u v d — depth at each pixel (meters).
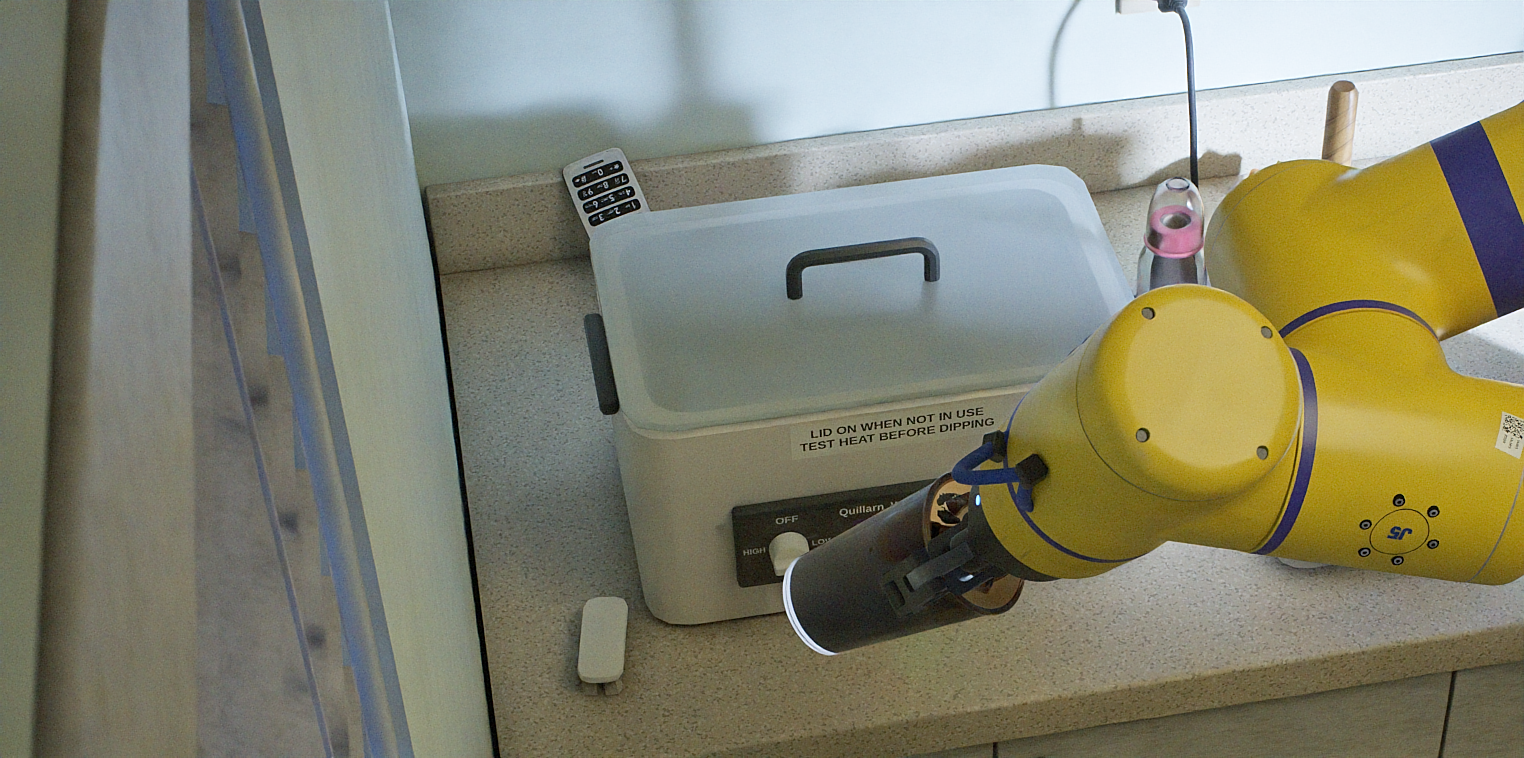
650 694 1.927
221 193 0.698
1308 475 1.256
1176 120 2.340
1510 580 1.320
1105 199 2.368
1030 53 2.290
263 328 0.728
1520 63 2.376
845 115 2.293
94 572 0.289
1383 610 1.986
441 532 1.523
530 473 2.104
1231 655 1.953
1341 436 1.258
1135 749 2.011
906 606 1.458
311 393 0.703
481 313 2.253
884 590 1.474
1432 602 1.992
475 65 2.188
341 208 0.977
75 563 0.285
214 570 0.534
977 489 1.410
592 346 1.958
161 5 0.440
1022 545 1.354
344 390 0.835
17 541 0.270
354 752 0.847
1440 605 1.990
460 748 1.328
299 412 0.707
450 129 2.223
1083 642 1.963
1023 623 1.978
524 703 1.921
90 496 0.295
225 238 0.684
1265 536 1.278
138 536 0.325
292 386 0.701
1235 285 1.390
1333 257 1.357
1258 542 1.281
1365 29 2.344
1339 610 1.986
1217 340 1.215
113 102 0.362
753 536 1.911
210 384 0.576
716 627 1.977
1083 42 2.293
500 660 1.953
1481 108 2.399
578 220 2.282
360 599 0.755
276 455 0.754
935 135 2.300
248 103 0.643
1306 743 2.047
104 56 0.361
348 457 0.826
